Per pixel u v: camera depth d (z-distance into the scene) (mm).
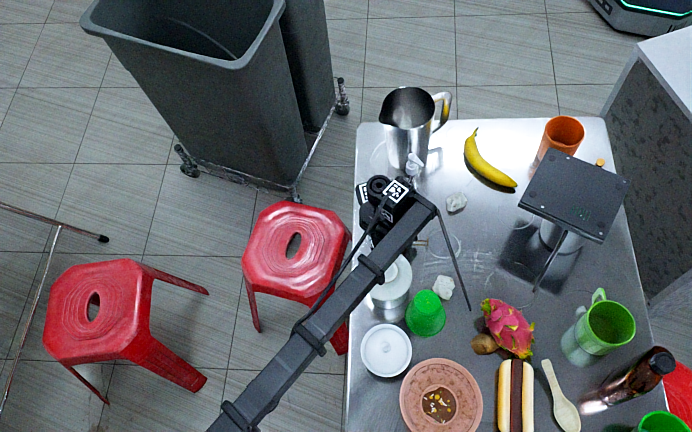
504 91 2320
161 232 2161
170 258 2105
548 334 1119
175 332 1968
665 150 1331
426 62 2434
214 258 2087
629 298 1138
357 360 1130
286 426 1788
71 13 2793
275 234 1615
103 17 1551
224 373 1885
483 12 2537
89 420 1857
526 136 1340
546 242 1191
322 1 1767
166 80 1591
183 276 2065
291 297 1554
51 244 2184
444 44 2472
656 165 1382
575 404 1055
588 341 1051
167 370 1697
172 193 2241
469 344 1124
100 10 1536
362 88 2402
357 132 1394
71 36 2716
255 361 1893
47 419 1872
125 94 2511
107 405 1874
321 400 1814
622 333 1065
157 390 1881
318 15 1759
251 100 1529
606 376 1073
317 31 1791
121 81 2549
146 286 1602
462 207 1263
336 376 1844
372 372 1116
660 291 1544
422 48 2474
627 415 1039
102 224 2204
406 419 1015
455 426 1041
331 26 2590
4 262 2167
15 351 1994
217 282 2041
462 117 2279
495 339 1089
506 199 1267
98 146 2387
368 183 913
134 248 2140
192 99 1632
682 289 1492
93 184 2298
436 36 2498
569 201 1052
